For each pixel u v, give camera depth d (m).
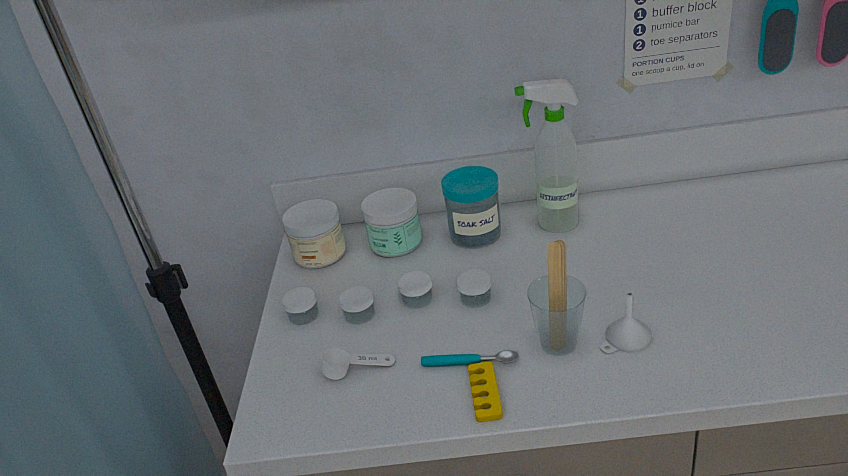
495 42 1.142
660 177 1.271
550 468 0.934
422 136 1.231
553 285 0.944
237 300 1.418
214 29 1.117
